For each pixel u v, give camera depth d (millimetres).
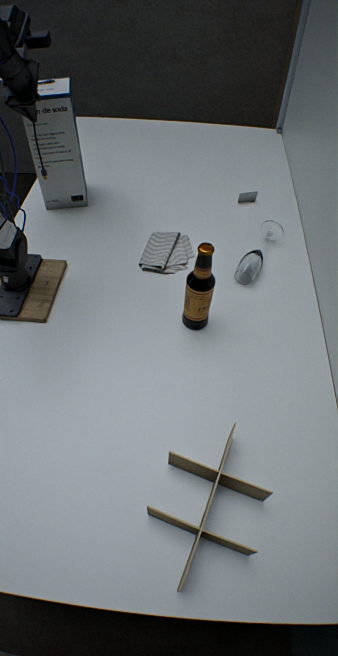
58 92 867
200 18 1800
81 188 1079
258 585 559
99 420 723
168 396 757
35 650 1057
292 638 1081
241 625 1122
